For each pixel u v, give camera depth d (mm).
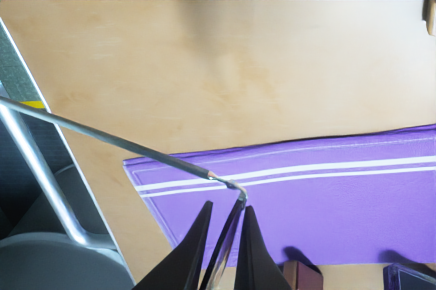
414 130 369
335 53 346
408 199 408
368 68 348
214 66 372
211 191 448
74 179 1576
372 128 378
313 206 435
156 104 405
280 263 489
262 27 345
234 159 419
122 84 399
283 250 475
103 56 386
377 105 365
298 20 337
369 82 355
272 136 402
